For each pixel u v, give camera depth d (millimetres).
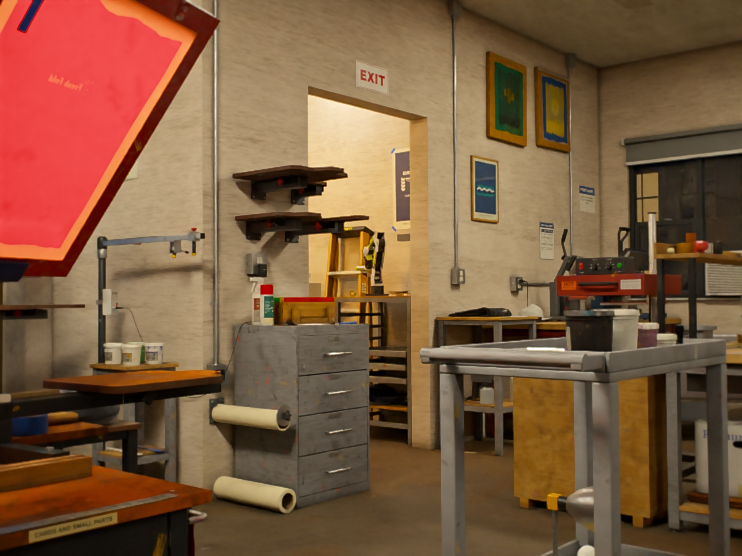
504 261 6272
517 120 6392
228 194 4303
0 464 1803
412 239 5657
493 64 6155
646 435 3586
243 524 3693
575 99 7188
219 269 4247
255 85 4459
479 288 6012
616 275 4119
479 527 3617
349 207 6832
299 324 4190
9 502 1459
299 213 4116
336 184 6928
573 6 5934
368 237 6613
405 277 6453
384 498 4164
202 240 4172
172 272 4321
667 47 6913
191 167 4238
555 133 6834
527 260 6523
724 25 6368
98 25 1412
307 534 3527
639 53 7075
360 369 4341
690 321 3478
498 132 6184
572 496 2371
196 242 4202
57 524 1317
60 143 1512
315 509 3952
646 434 3586
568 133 7000
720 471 2419
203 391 2305
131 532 1451
